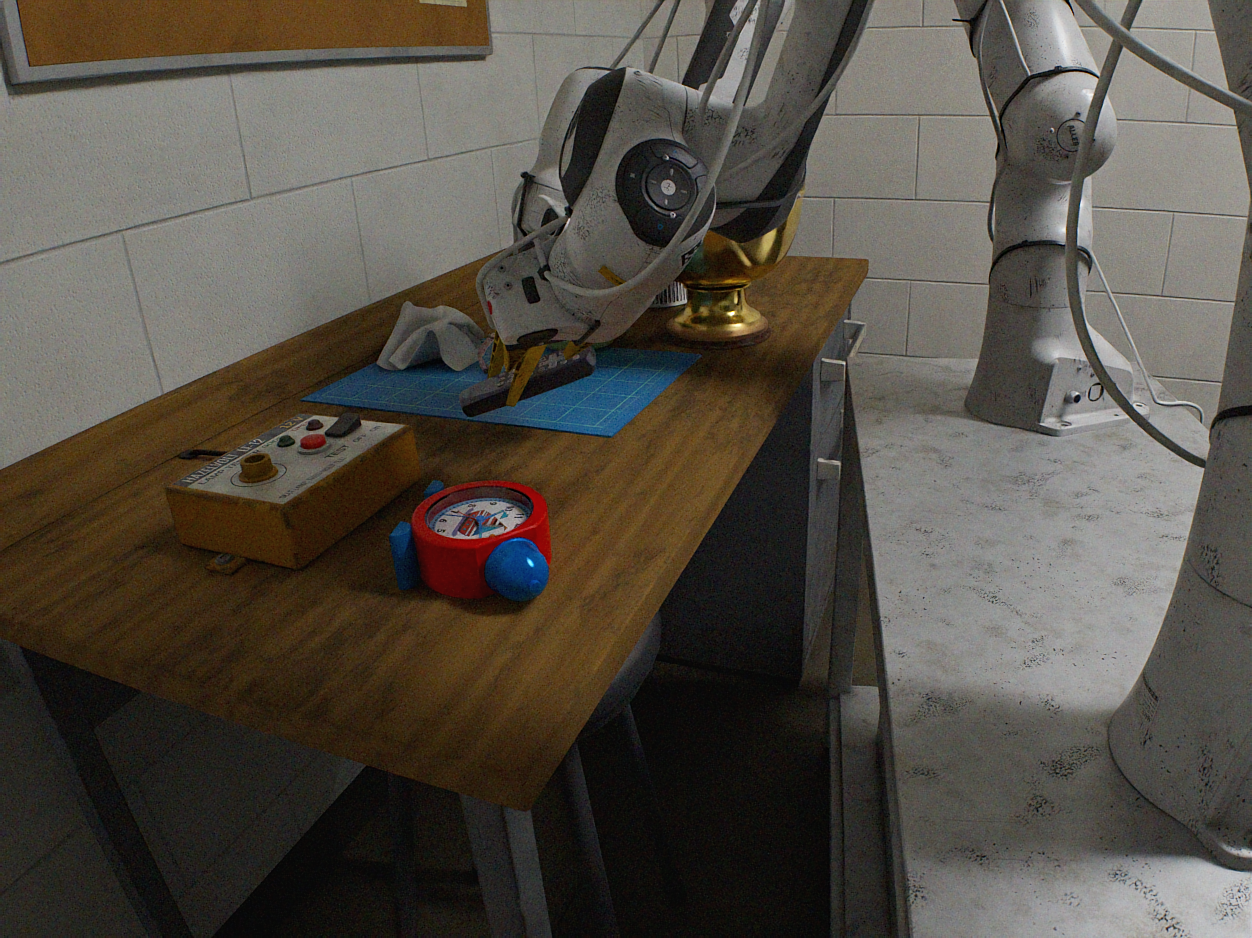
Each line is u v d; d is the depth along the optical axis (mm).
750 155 626
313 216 1176
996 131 905
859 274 1627
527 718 547
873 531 794
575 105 820
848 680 1454
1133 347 1012
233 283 1058
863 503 866
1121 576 699
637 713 1668
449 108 1442
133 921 983
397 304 1332
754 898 1266
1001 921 418
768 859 1332
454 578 667
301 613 666
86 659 643
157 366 965
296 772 1260
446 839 1398
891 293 2221
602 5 1936
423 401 1086
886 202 2132
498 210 1631
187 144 961
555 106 835
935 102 1993
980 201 2049
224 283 1044
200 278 1008
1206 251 1901
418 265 1419
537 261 670
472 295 1528
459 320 1240
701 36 769
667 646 1782
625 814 1435
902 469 909
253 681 589
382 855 1369
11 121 758
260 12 1007
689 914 1247
